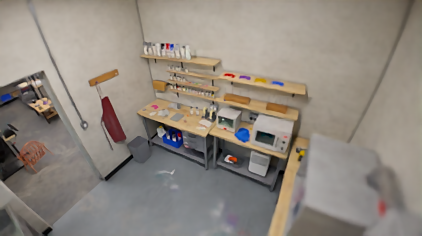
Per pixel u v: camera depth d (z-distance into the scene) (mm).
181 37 2611
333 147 1464
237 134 2549
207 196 2780
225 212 2552
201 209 2605
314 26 1729
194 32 2462
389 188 903
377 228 779
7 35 1442
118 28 2524
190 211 2585
